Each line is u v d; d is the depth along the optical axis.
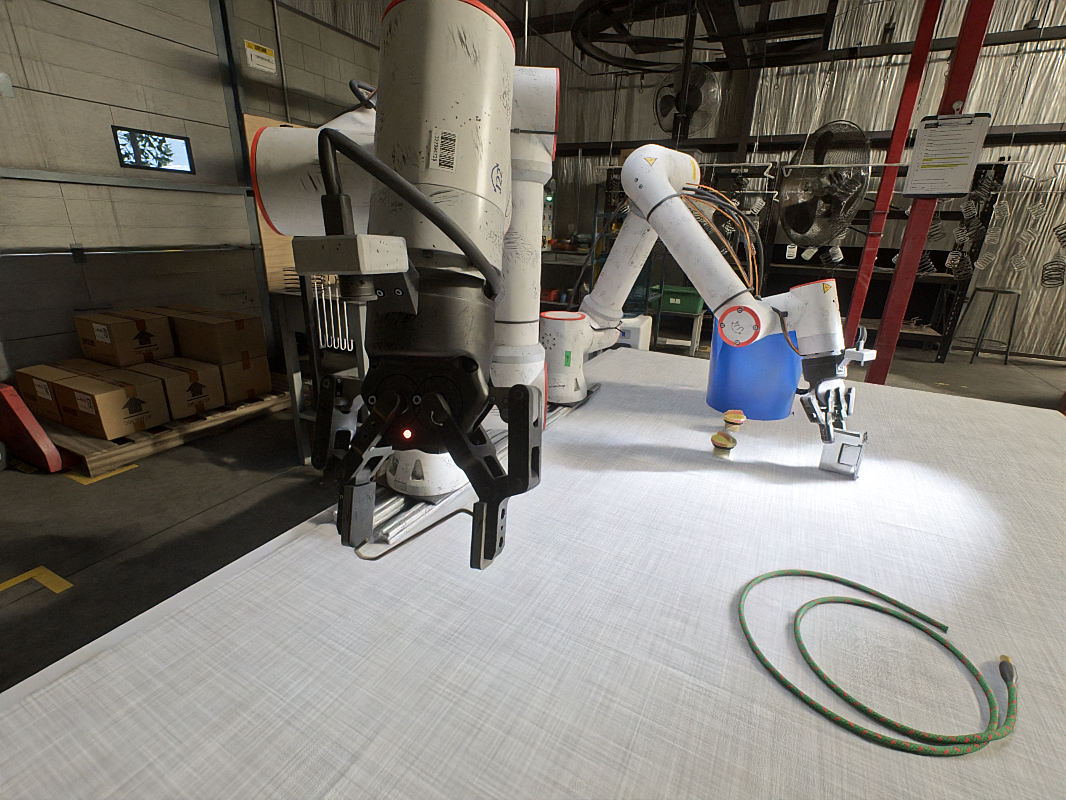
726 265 0.960
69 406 2.553
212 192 3.679
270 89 4.086
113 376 2.672
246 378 3.090
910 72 2.985
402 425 0.286
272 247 2.228
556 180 7.248
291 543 0.719
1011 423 1.295
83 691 0.490
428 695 0.497
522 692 0.504
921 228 2.193
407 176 0.257
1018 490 0.949
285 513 2.145
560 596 0.635
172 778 0.418
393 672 0.521
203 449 2.697
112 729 0.455
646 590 0.651
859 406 1.382
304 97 4.368
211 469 2.491
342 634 0.566
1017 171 5.122
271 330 4.336
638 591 0.649
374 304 0.259
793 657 0.557
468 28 0.261
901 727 0.476
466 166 0.262
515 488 0.263
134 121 3.246
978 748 0.461
